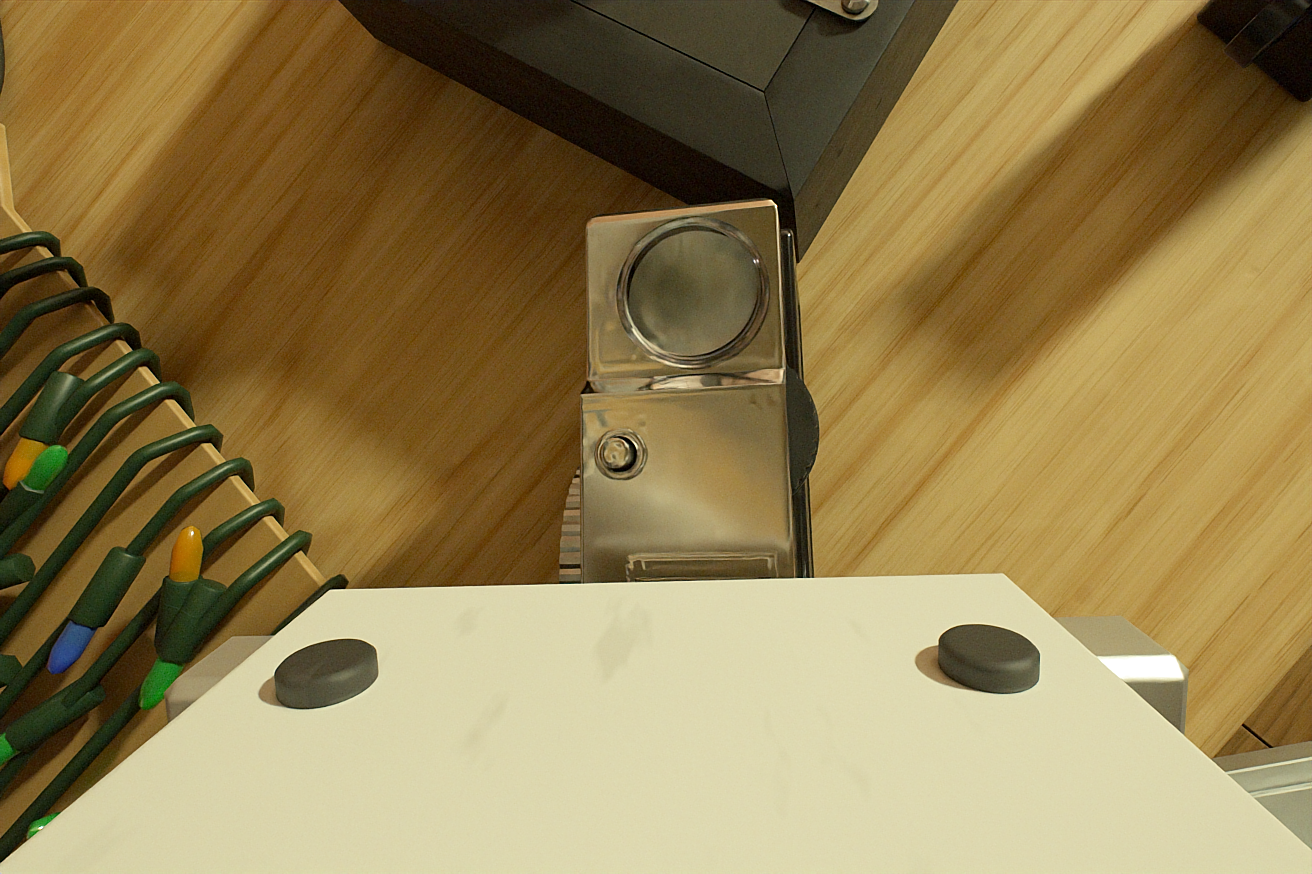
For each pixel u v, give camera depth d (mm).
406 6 152
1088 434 149
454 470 173
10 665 157
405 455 176
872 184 164
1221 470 144
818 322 162
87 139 207
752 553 95
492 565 168
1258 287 147
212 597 148
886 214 162
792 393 105
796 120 131
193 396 189
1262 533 141
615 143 158
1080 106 158
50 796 147
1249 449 143
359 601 61
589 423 102
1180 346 148
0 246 176
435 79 189
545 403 171
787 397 104
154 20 208
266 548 159
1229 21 149
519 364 173
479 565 168
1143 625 142
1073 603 145
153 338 193
